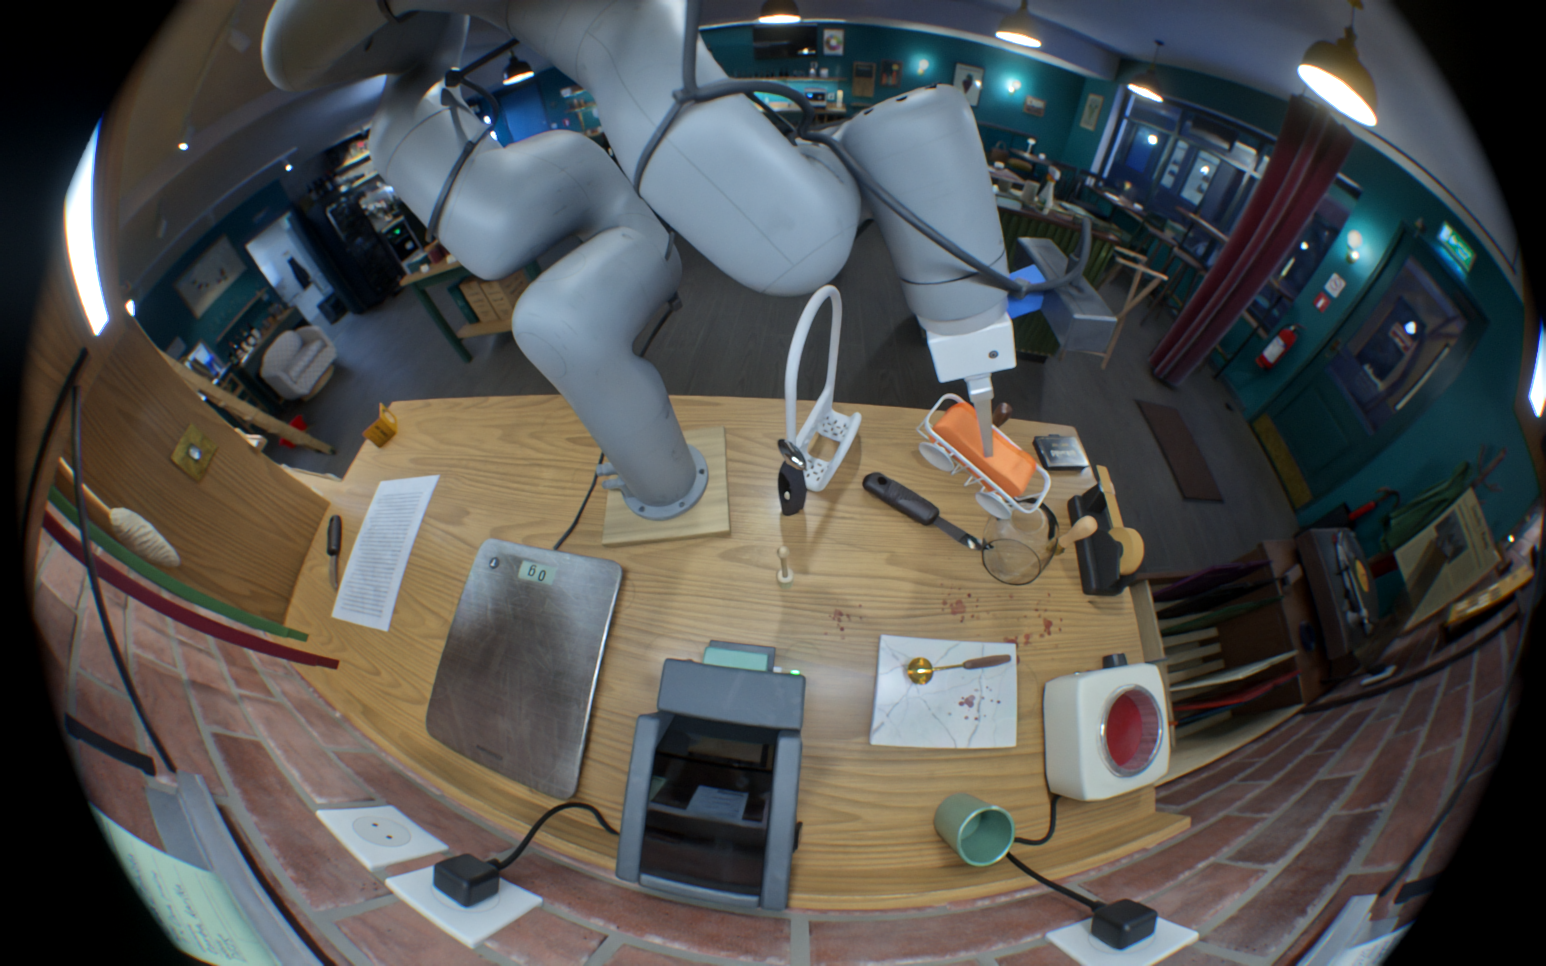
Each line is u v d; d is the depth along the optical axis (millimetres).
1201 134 1455
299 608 358
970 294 193
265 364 1704
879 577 428
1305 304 1030
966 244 170
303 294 3756
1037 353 1919
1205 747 348
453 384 2059
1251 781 175
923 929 156
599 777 302
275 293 1861
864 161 154
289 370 1895
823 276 169
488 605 384
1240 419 1787
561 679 342
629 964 103
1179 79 1322
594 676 346
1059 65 2571
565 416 587
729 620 404
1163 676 522
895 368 1941
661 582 429
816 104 3586
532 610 384
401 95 97
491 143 158
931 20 2321
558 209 212
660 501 447
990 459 327
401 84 95
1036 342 1849
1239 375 1810
